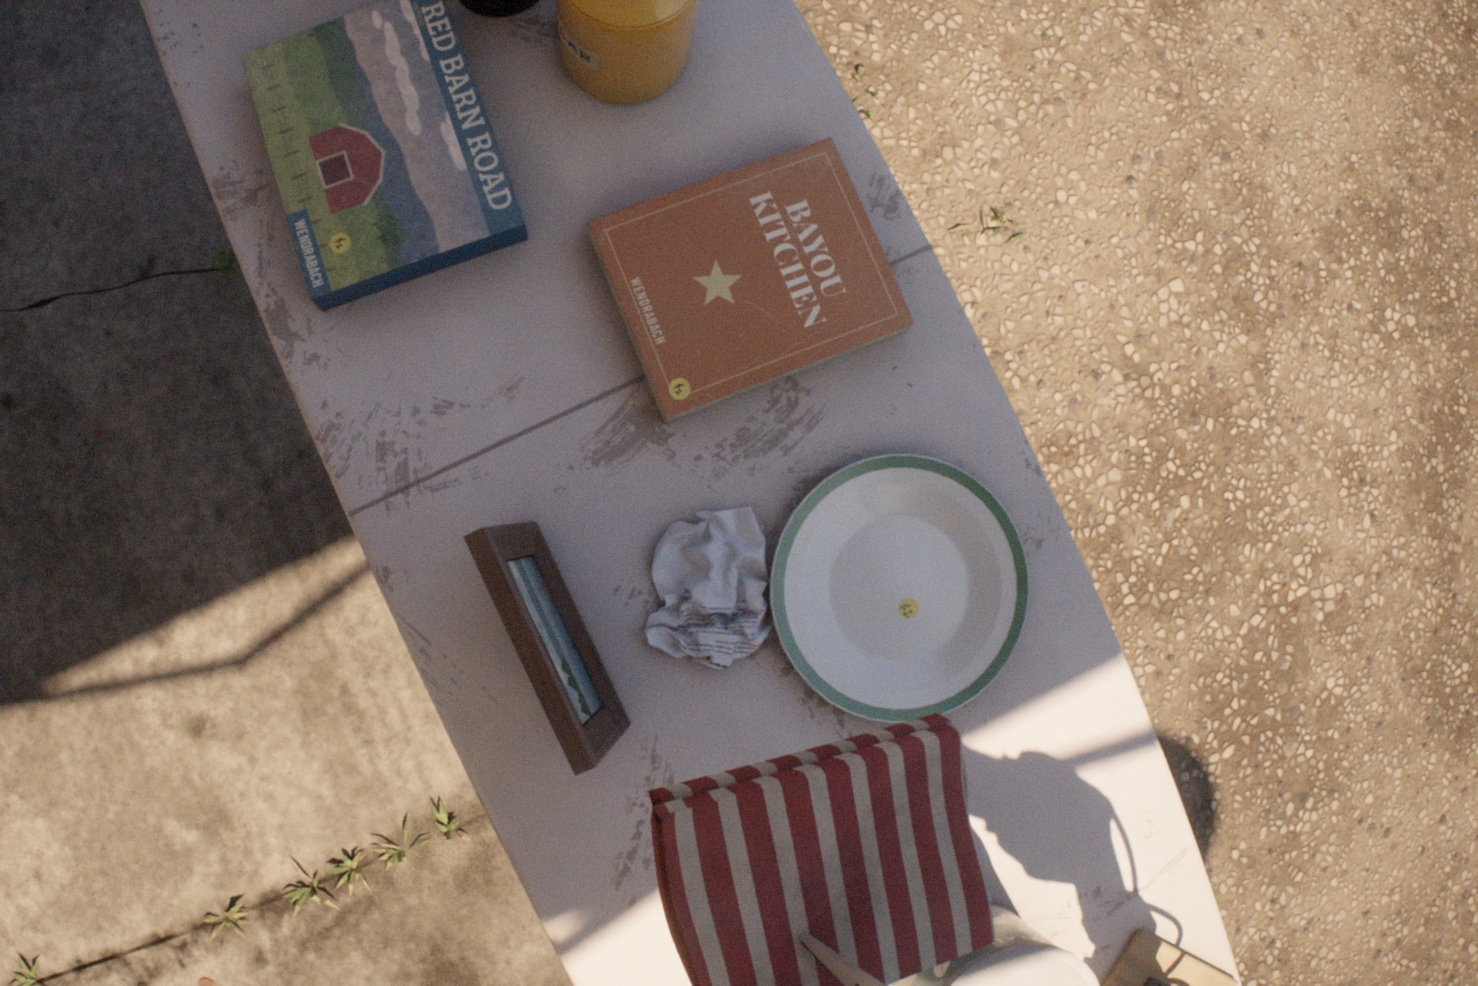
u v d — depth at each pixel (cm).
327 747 177.2
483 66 110.8
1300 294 184.9
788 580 104.1
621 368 107.9
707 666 105.4
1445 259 186.0
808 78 110.8
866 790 76.7
